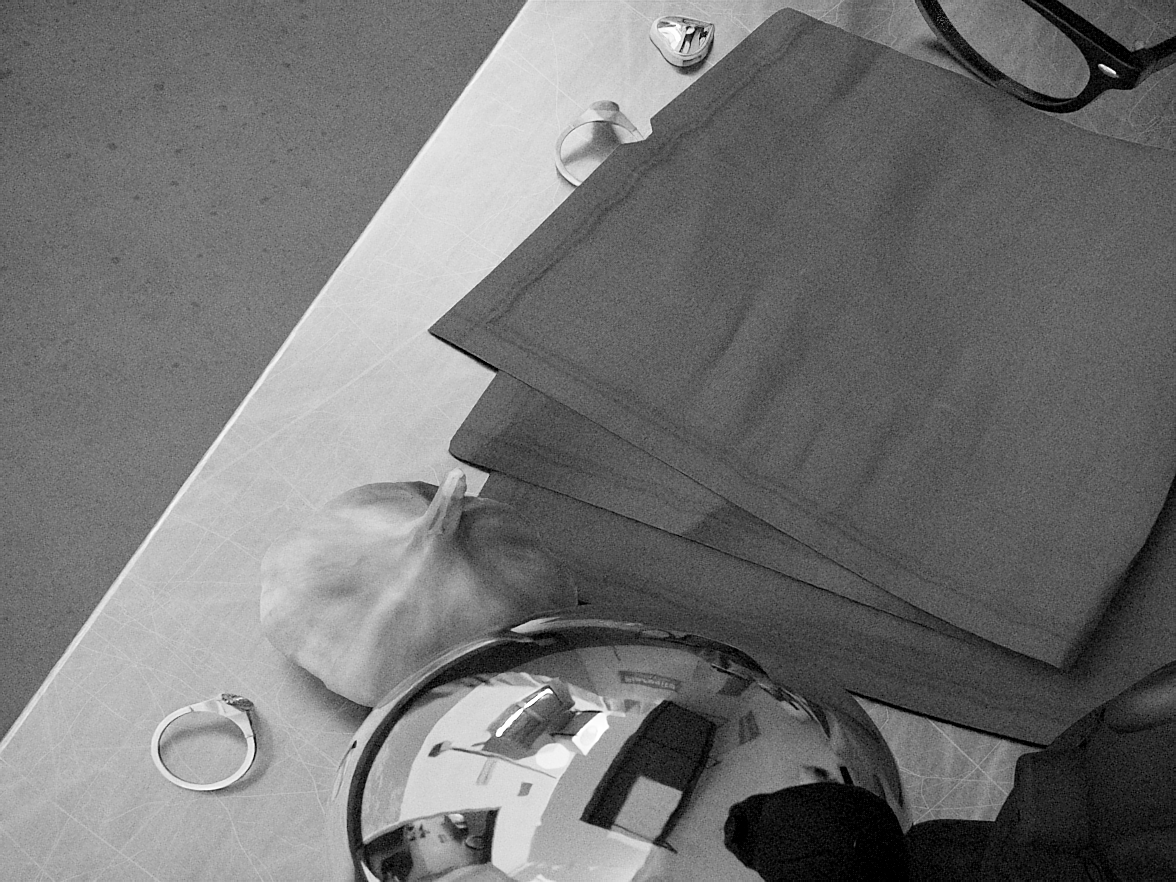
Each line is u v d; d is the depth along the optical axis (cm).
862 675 54.0
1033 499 55.1
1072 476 55.0
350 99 159.3
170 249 153.7
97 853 51.4
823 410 56.4
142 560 54.2
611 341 56.9
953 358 57.2
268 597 51.1
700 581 54.6
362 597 49.9
